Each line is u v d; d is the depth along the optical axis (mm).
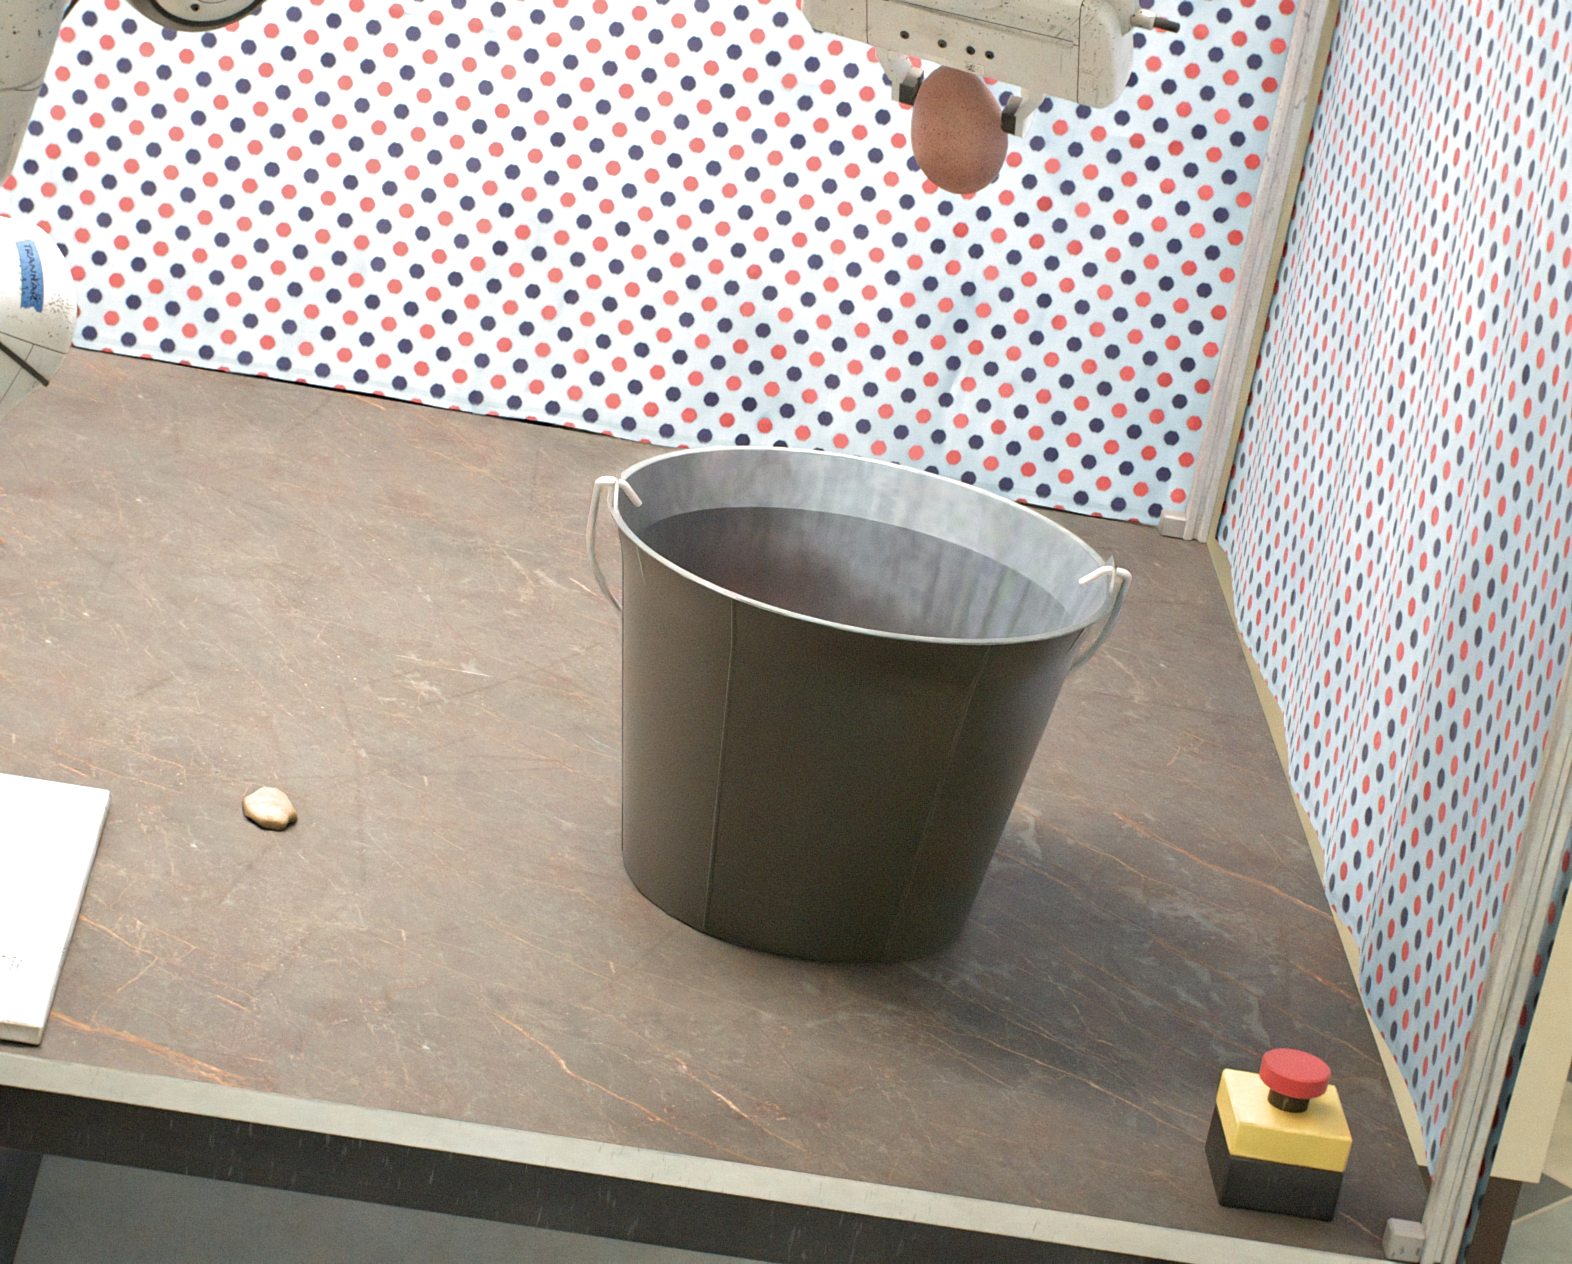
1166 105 3511
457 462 3462
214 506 3271
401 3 3467
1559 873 2429
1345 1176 2581
